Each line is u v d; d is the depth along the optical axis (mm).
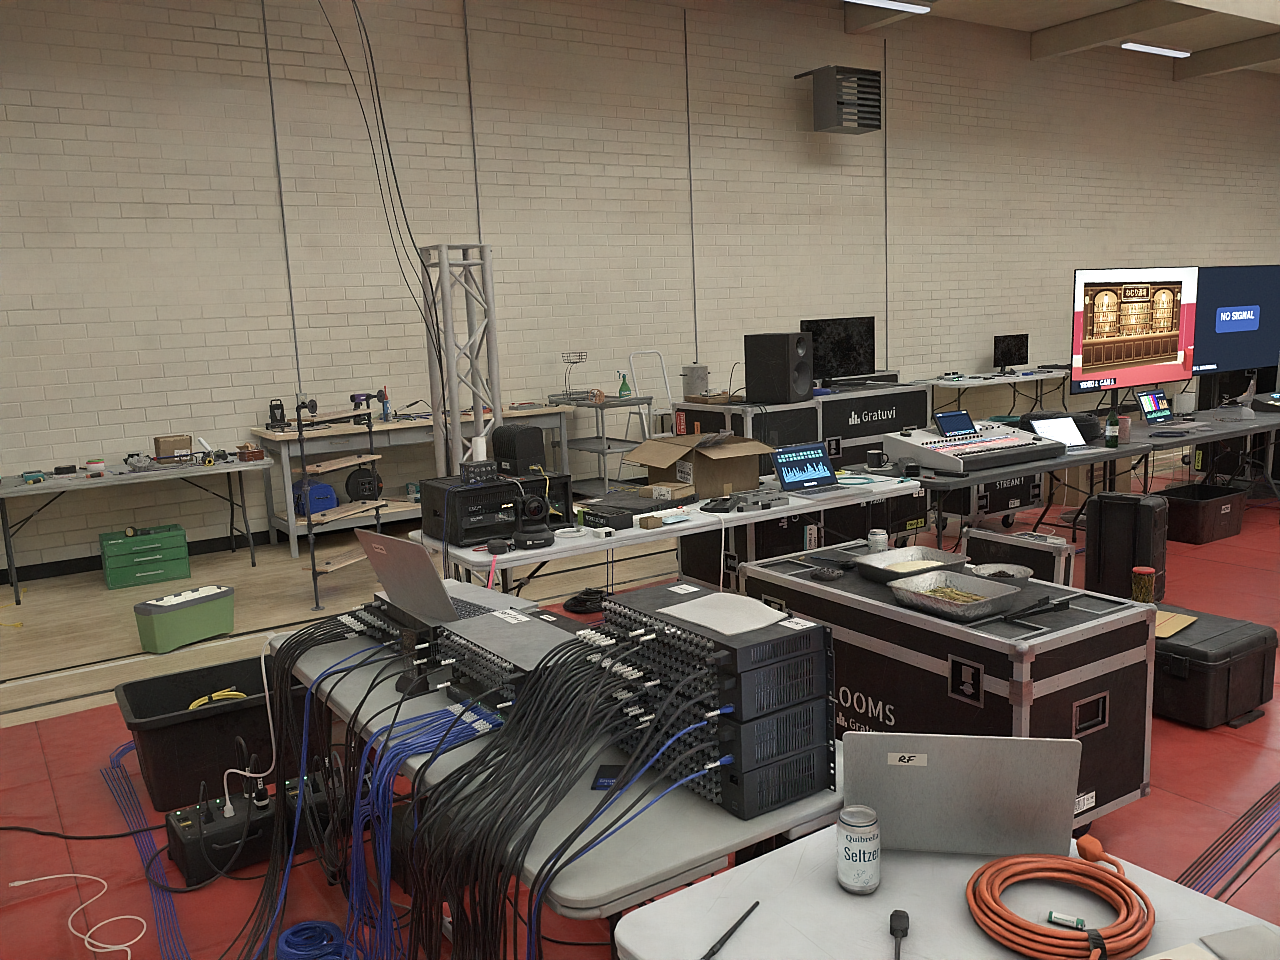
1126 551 5374
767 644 1844
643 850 1784
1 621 6204
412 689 2562
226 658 5317
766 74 10236
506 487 4272
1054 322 13162
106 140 7186
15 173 6918
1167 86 13923
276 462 8062
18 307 7012
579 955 2723
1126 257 13848
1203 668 3858
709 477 5048
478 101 8635
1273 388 9130
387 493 8583
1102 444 6270
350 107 8068
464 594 2916
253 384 7903
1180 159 14279
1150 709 3100
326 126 7985
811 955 1476
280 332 7969
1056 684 2841
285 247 7905
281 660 2928
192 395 7675
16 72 6858
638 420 9865
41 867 3298
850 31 10659
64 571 7331
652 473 5381
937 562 3549
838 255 11024
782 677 1879
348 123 8074
